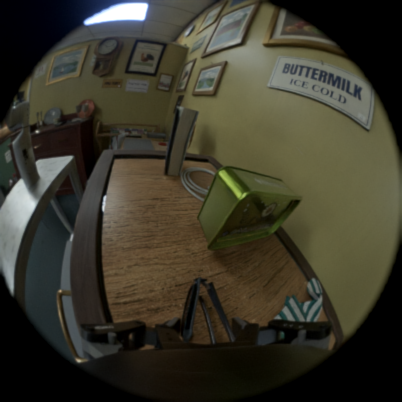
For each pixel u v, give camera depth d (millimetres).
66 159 344
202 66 551
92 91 649
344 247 130
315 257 204
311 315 86
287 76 182
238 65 325
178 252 168
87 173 976
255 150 376
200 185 328
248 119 375
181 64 849
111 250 133
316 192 215
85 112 685
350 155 113
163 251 162
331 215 176
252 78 299
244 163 426
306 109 186
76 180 434
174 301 112
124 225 171
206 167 436
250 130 378
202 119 636
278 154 303
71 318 179
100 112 877
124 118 1079
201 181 346
